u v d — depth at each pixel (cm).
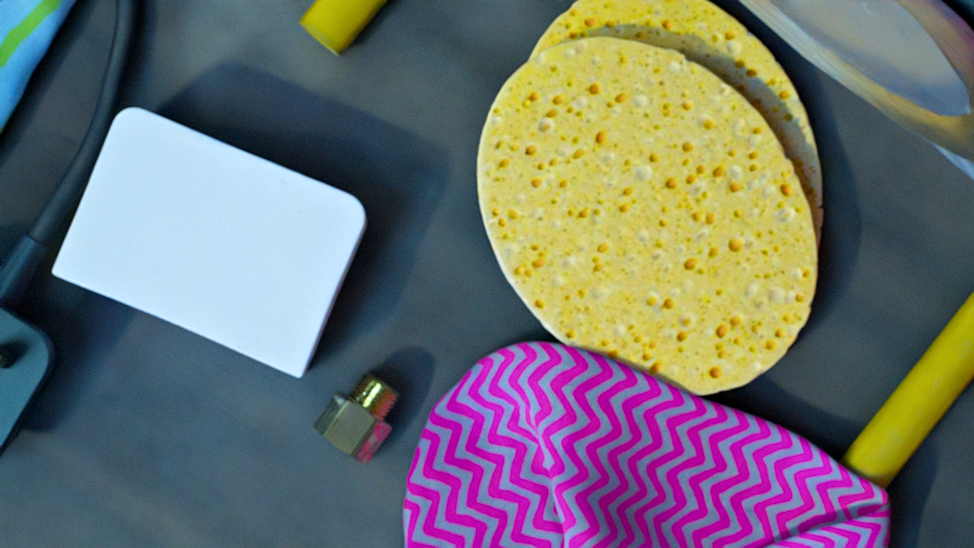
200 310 58.8
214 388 61.5
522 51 61.7
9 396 59.1
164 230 58.9
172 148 58.9
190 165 58.9
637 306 59.8
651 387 59.5
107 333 61.5
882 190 61.6
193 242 58.9
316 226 58.9
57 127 61.7
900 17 45.7
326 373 61.5
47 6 60.5
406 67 61.7
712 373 59.8
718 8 60.9
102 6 61.8
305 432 61.4
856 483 59.6
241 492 61.4
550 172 59.9
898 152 61.6
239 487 61.4
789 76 61.7
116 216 58.9
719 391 61.4
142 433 61.4
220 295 58.8
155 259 58.8
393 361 61.5
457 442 61.1
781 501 60.9
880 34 48.0
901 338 61.5
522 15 61.8
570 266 59.8
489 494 61.1
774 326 59.7
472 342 61.5
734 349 59.7
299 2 61.8
